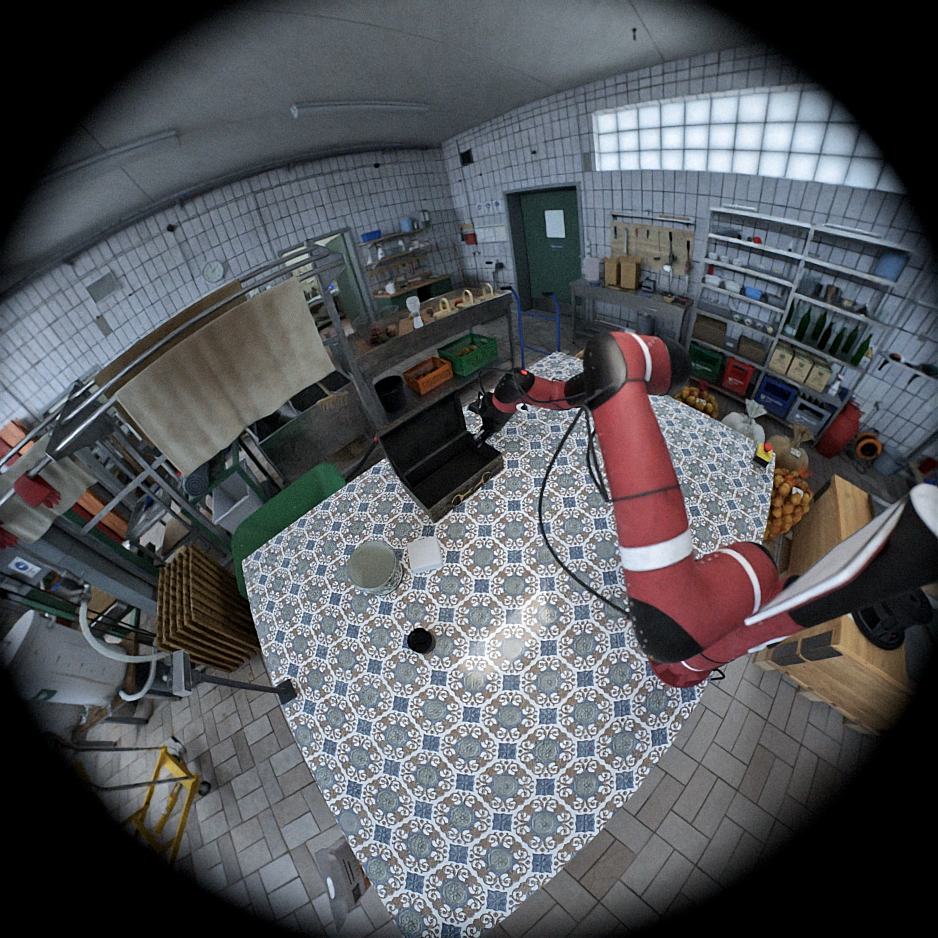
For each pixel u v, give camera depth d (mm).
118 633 1042
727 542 600
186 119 647
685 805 428
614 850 381
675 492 289
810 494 796
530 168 2525
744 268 1353
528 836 233
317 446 1858
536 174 2546
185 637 798
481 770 358
